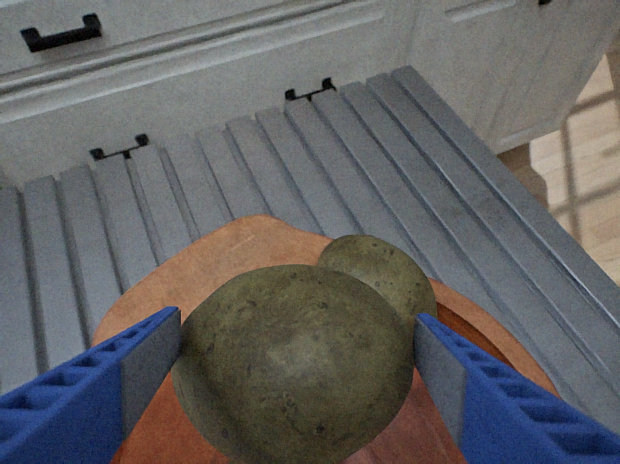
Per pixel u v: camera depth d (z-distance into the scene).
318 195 0.499
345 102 0.601
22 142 0.699
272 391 0.128
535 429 0.078
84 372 0.097
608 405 0.376
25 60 0.613
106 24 0.621
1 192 0.504
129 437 0.305
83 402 0.088
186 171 0.520
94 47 0.638
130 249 0.462
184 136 0.551
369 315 0.138
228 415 0.134
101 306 0.427
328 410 0.127
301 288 0.143
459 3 0.862
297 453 0.133
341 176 0.514
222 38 0.725
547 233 0.470
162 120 0.776
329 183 0.524
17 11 0.566
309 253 0.359
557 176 1.503
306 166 0.523
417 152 0.534
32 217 0.485
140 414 0.117
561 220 1.405
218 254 0.359
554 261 0.460
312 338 0.131
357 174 0.516
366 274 0.279
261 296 0.143
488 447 0.094
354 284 0.149
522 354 0.313
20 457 0.069
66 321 0.419
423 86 0.600
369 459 0.339
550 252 0.461
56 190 0.511
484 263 0.451
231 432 0.136
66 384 0.097
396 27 0.868
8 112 0.661
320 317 0.134
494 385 0.096
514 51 1.042
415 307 0.282
